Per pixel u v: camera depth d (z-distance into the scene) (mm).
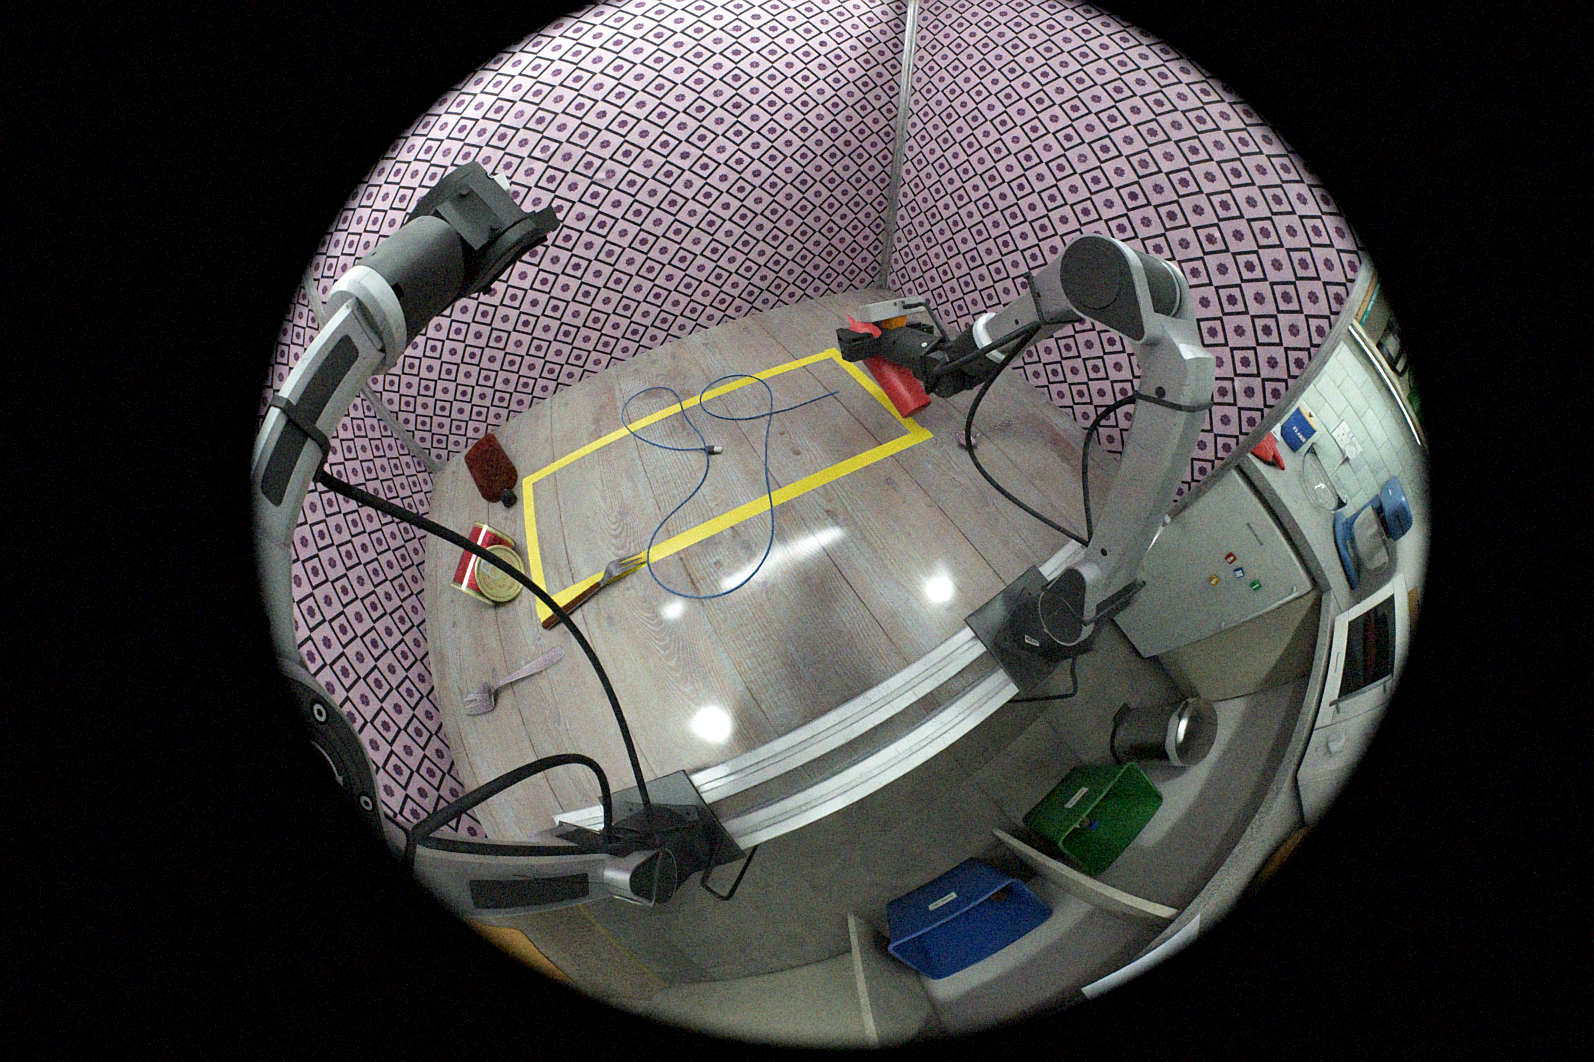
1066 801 713
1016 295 630
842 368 713
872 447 600
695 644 418
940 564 493
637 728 348
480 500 510
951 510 541
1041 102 263
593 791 286
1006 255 586
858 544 506
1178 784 582
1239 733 521
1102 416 285
